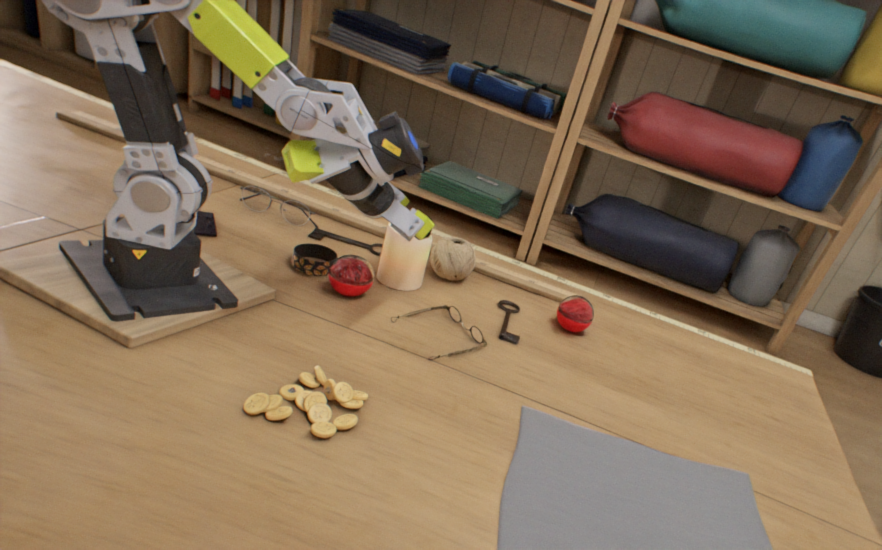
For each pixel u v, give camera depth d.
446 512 0.650
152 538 0.547
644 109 2.607
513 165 3.267
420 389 0.814
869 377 2.922
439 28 3.095
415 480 0.675
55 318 0.747
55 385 0.662
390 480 0.665
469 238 2.968
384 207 0.845
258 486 0.615
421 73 2.769
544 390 0.898
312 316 0.889
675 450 0.868
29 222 0.898
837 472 0.949
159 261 0.789
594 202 2.904
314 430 0.682
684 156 2.610
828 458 0.975
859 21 2.372
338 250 1.089
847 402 2.626
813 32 2.366
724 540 0.743
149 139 0.726
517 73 3.090
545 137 3.176
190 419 0.666
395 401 0.778
